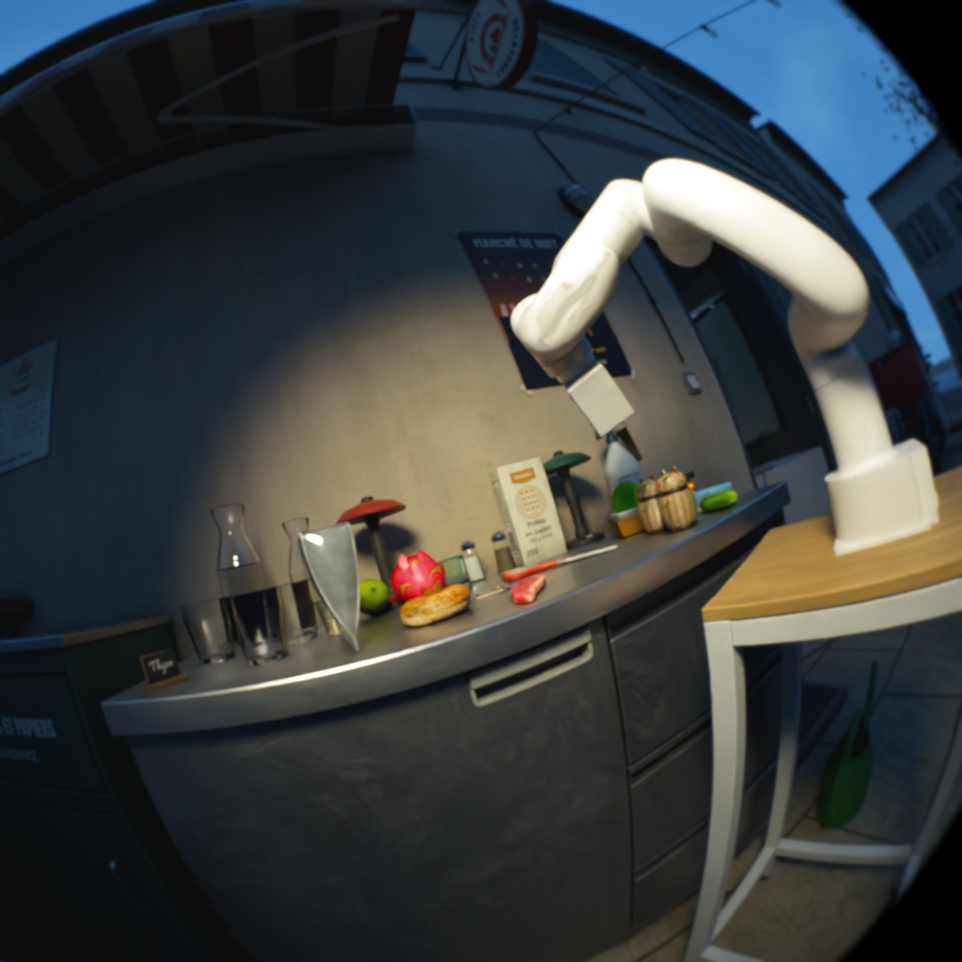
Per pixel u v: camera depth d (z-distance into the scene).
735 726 0.266
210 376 0.928
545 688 0.399
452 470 0.948
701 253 0.332
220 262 1.009
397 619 0.582
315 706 0.349
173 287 0.974
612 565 0.469
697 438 1.081
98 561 0.792
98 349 0.906
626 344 1.118
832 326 0.189
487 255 1.118
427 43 1.658
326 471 0.912
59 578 0.763
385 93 0.999
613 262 0.376
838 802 0.267
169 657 0.410
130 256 0.985
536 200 1.236
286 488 0.892
